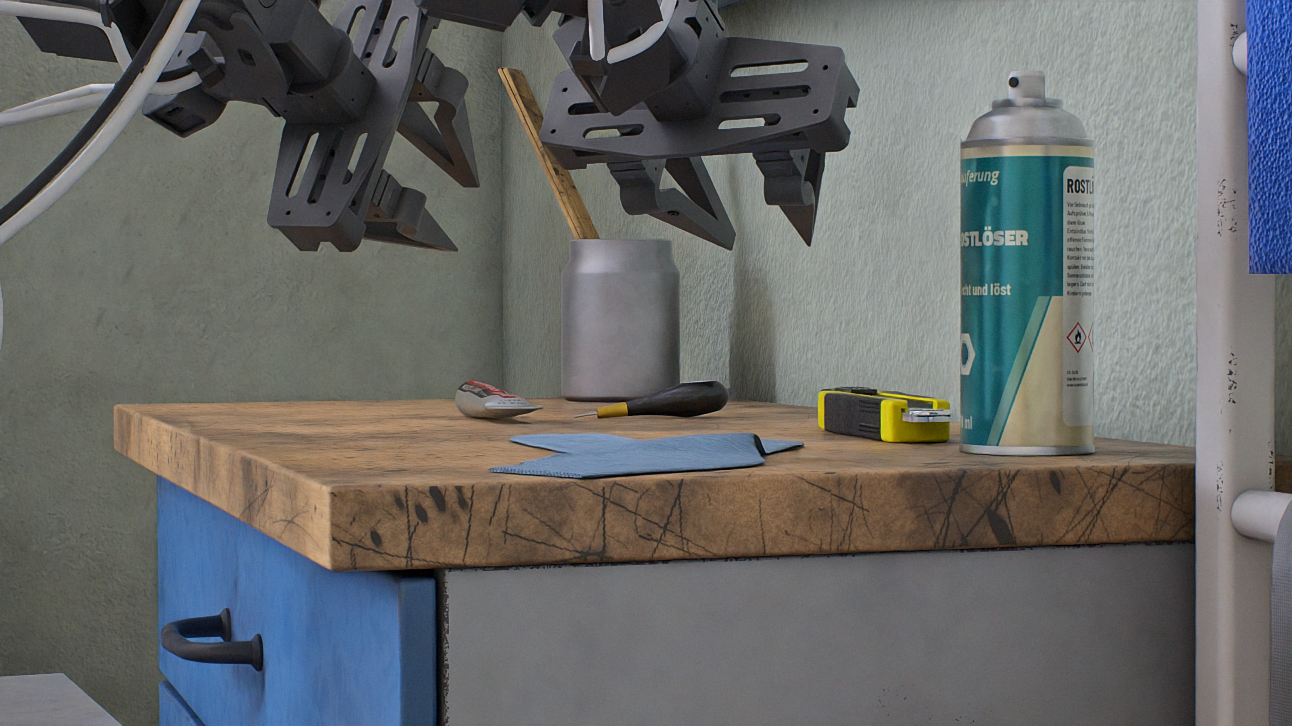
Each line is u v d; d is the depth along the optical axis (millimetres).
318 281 2476
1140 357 1278
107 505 2417
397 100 1208
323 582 1148
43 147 2390
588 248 1801
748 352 1843
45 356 2395
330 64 1188
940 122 1511
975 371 1158
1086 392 1156
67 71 2395
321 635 1154
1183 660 1097
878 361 1609
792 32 1749
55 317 2397
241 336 2453
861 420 1297
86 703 1436
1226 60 1050
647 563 1017
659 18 1051
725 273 1890
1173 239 1244
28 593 2395
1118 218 1299
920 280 1543
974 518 1057
